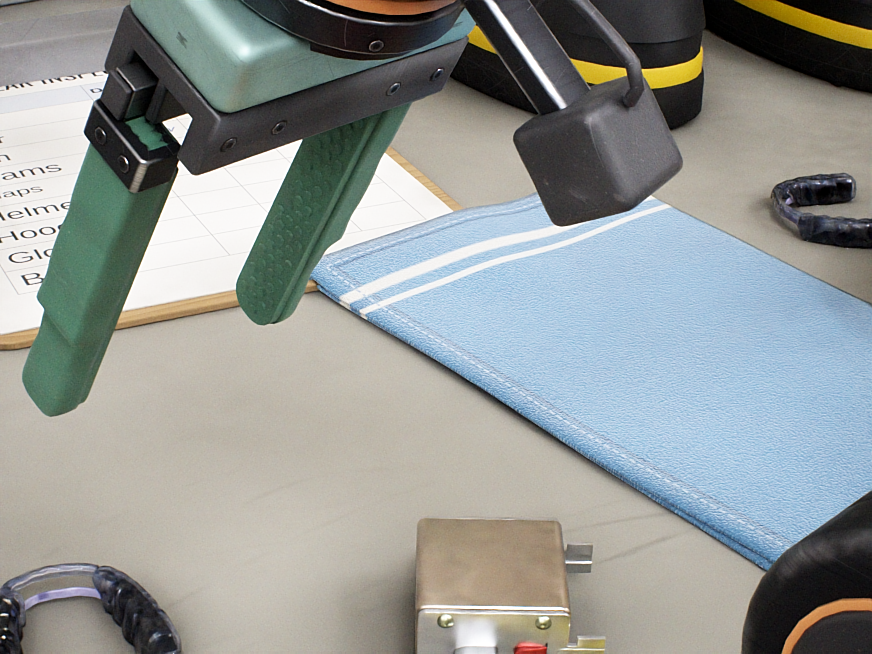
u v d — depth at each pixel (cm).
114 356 73.5
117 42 43.8
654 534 63.8
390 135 51.0
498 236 82.3
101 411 69.8
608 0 91.9
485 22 40.7
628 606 60.1
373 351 74.4
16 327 74.3
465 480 66.4
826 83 102.3
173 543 62.5
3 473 65.9
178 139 91.5
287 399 71.0
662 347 74.8
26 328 74.4
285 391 71.5
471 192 88.0
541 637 55.3
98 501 64.6
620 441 68.3
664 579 61.5
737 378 72.8
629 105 39.6
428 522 58.9
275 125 43.9
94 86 97.5
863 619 33.6
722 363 73.8
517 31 40.4
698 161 92.1
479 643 55.4
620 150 39.5
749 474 66.6
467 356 73.5
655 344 75.0
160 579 60.7
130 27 43.2
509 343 74.6
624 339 75.3
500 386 71.6
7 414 69.4
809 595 34.6
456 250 80.9
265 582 60.8
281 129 44.2
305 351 74.3
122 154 43.6
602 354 74.2
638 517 64.6
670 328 76.2
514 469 67.2
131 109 43.6
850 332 76.3
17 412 69.6
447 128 94.8
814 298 79.0
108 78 43.3
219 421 69.5
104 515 63.8
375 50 41.8
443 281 78.9
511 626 55.1
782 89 101.2
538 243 82.5
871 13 99.2
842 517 35.0
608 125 39.3
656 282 79.8
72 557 61.6
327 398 71.2
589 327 76.1
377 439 68.7
